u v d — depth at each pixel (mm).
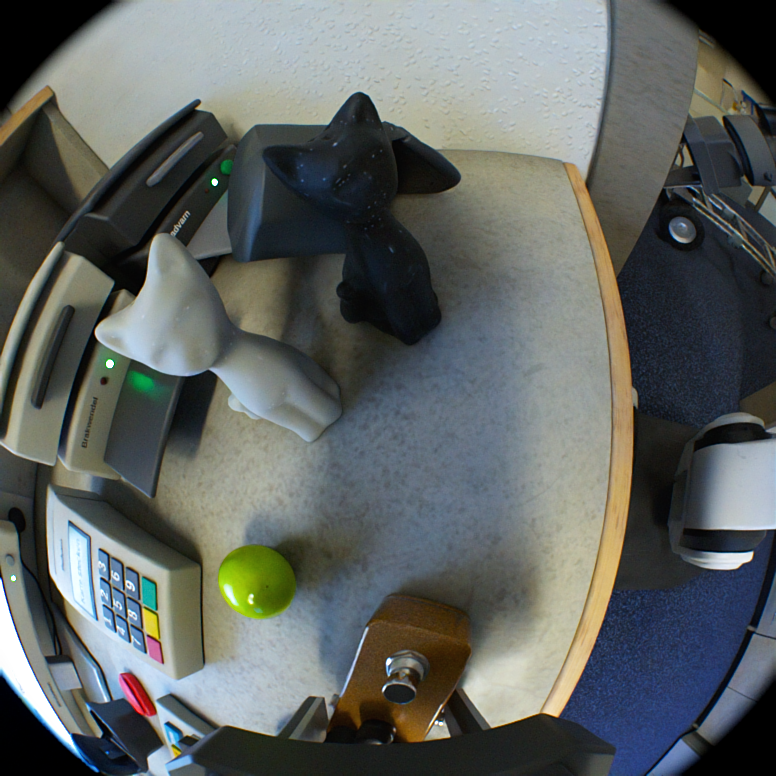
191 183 166
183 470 162
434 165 136
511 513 120
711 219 630
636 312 846
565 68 100
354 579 124
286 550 134
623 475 112
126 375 147
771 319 580
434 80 147
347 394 154
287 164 66
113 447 132
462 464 131
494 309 152
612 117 117
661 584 441
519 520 118
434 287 164
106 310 134
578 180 174
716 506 181
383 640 83
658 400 741
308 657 112
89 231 113
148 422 129
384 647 82
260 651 116
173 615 105
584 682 495
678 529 280
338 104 180
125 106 122
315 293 181
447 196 189
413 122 193
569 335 139
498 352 144
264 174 93
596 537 106
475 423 136
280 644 117
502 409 135
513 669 92
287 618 121
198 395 177
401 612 94
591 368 131
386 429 144
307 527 136
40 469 232
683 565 435
